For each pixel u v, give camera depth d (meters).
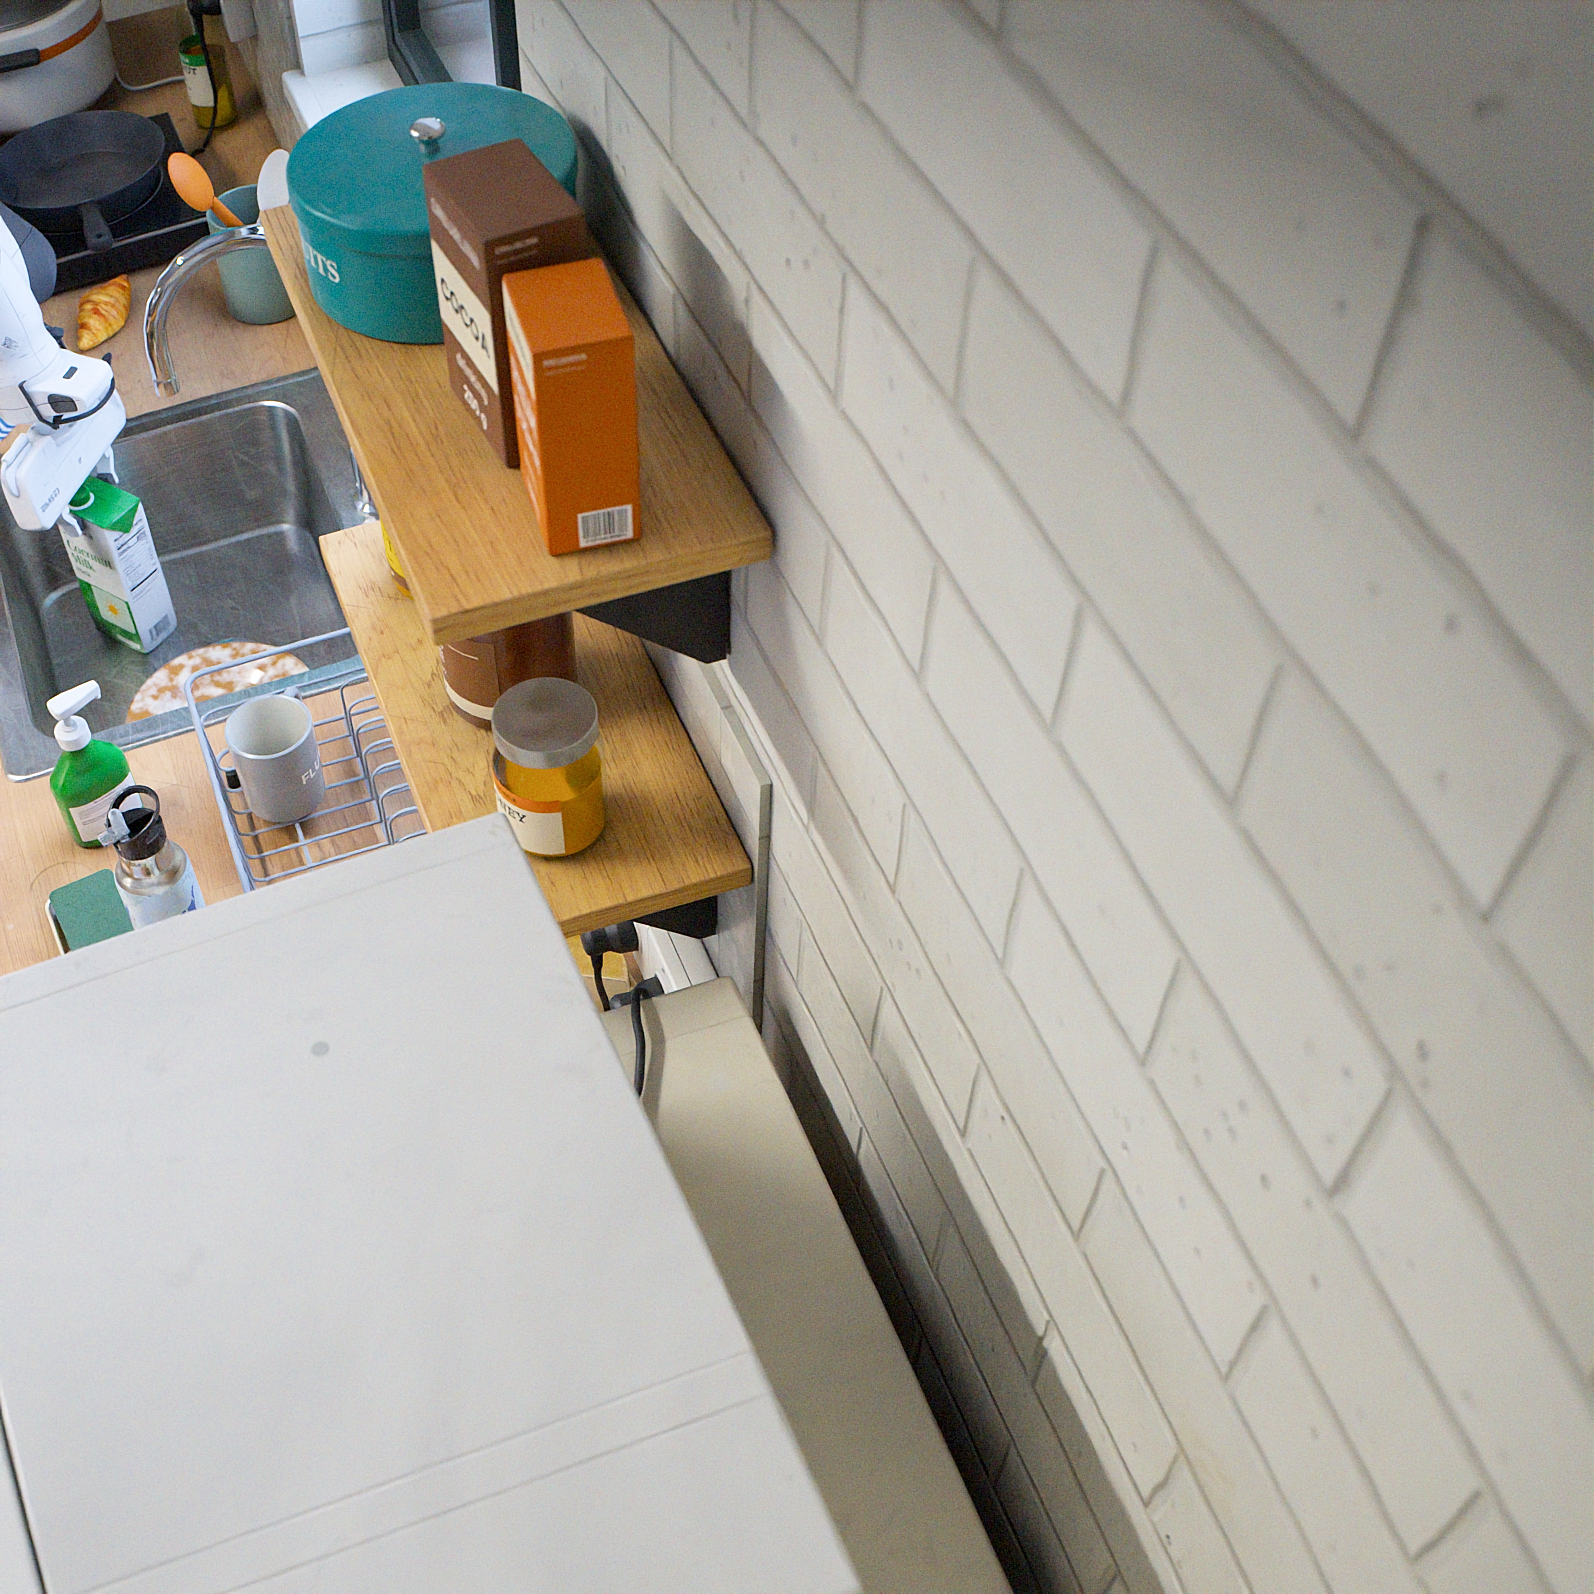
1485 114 0.374
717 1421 0.802
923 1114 1.041
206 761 1.636
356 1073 0.886
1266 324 0.485
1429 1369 0.592
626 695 1.259
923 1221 1.108
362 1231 0.848
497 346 0.904
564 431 0.874
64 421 1.846
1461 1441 0.586
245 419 2.063
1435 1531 0.620
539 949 0.916
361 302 1.011
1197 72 0.468
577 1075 0.882
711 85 0.815
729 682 1.136
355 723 1.817
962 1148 0.993
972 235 0.630
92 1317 0.832
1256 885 0.602
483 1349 0.820
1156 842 0.662
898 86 0.640
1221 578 0.557
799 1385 1.105
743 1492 0.788
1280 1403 0.710
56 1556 0.782
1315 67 0.422
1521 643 0.433
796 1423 1.094
